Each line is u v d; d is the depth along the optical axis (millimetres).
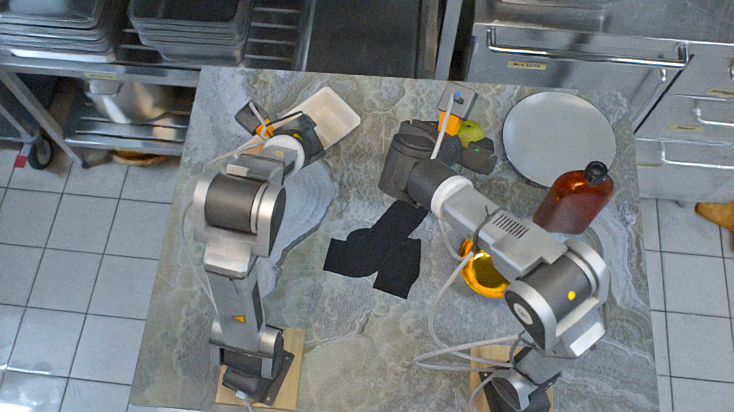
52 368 1925
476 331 1059
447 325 1064
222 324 828
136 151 2023
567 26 1292
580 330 668
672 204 2112
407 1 1703
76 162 2146
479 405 1003
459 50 1758
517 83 1491
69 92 2324
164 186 2164
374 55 1635
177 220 1146
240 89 1256
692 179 1810
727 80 1393
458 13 1283
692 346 1925
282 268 1108
